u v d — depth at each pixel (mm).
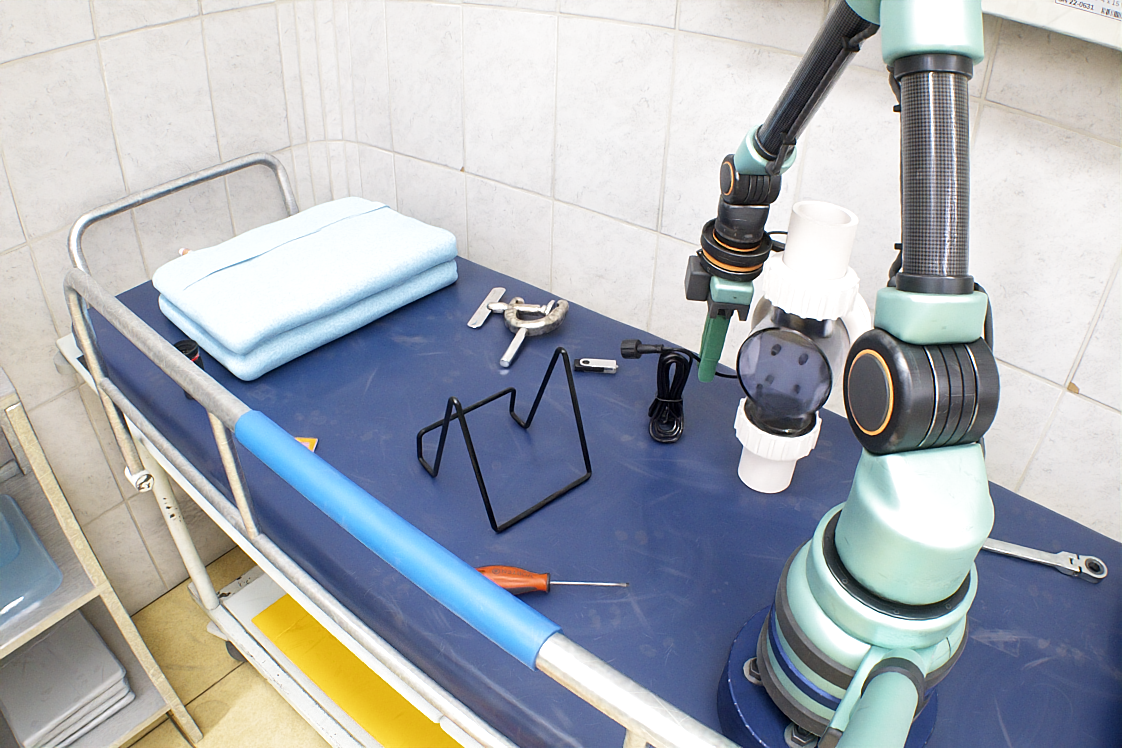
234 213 1377
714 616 637
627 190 1079
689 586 666
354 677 1151
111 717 1131
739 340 1072
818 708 456
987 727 528
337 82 1381
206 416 845
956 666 582
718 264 684
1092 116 634
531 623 363
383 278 1002
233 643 1236
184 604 1547
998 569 674
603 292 1202
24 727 1005
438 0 1134
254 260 1013
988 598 643
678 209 1038
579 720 550
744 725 497
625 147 1046
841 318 699
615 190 1093
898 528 384
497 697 569
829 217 641
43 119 995
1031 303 767
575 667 346
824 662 429
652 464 807
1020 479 867
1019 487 872
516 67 1101
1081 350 748
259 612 1252
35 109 977
